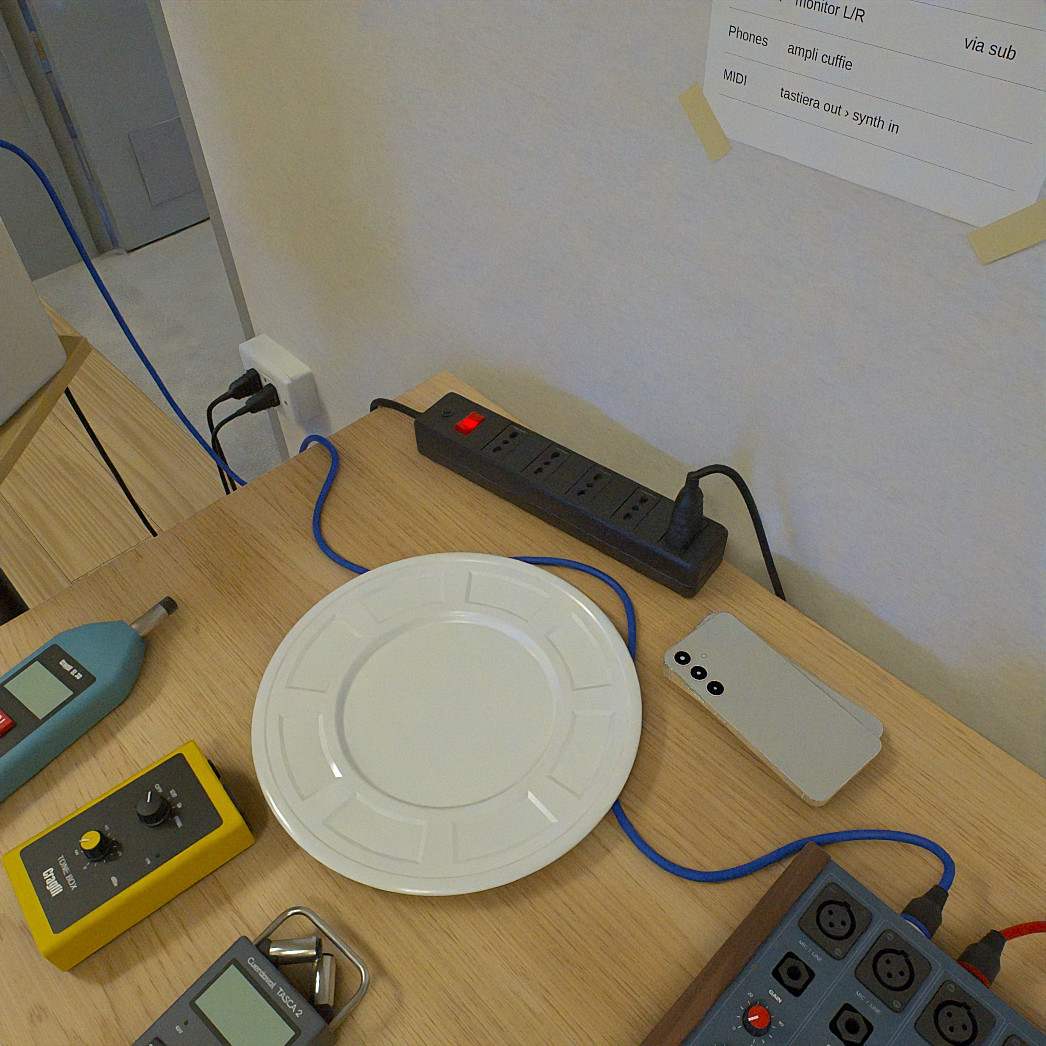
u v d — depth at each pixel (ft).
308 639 2.195
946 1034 1.400
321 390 4.202
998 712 2.148
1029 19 1.357
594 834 1.918
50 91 7.227
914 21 1.477
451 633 2.243
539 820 1.887
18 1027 1.687
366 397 3.870
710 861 1.875
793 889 1.546
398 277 3.138
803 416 2.107
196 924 1.807
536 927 1.792
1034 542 1.831
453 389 2.921
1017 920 1.786
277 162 3.343
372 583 2.307
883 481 2.034
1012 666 2.043
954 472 1.883
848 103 1.631
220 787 1.873
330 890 1.848
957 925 1.782
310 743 2.021
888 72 1.550
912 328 1.778
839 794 1.969
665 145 1.986
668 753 2.042
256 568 2.428
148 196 8.049
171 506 6.055
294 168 3.273
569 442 2.894
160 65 7.531
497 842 1.857
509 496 2.543
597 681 2.113
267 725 2.035
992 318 1.648
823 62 1.625
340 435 2.781
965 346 1.716
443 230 2.786
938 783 1.982
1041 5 1.337
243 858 1.896
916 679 2.295
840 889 1.544
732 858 1.878
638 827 1.927
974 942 1.760
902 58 1.521
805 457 2.172
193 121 3.687
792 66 1.672
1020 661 2.018
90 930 1.704
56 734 2.017
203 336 7.339
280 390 4.182
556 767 1.975
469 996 1.710
